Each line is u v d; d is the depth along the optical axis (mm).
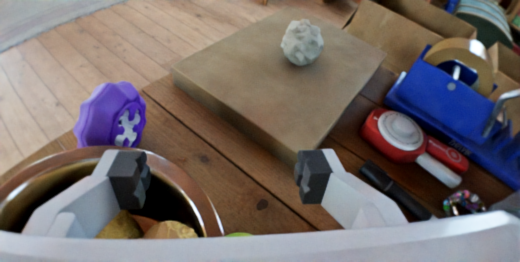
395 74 525
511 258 58
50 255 50
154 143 326
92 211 81
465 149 395
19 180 186
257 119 335
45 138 1110
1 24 1588
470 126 387
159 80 399
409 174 363
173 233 177
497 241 63
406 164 374
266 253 58
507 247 61
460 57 355
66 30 1638
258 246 59
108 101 241
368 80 462
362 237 64
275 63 418
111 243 56
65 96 1282
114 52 1564
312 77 411
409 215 321
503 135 381
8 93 1226
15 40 1493
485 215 73
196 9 2051
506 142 368
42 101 1235
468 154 396
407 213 322
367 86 480
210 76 372
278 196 309
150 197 246
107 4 1907
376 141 372
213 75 375
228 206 291
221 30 1905
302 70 418
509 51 842
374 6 810
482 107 360
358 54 481
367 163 336
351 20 964
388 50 847
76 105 1259
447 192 354
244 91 364
